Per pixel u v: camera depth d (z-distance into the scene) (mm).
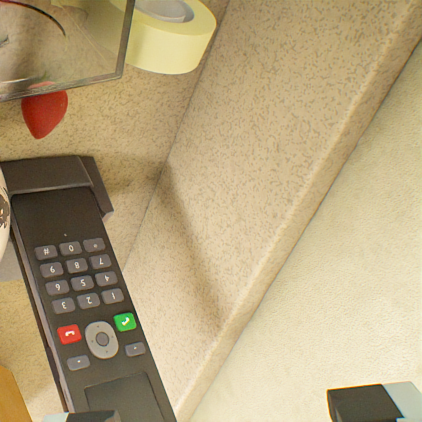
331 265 345
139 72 372
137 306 481
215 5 362
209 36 301
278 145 341
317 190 333
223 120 376
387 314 318
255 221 362
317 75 314
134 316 351
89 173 392
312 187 330
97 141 396
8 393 484
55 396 585
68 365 326
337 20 300
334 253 343
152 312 464
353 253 332
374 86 294
